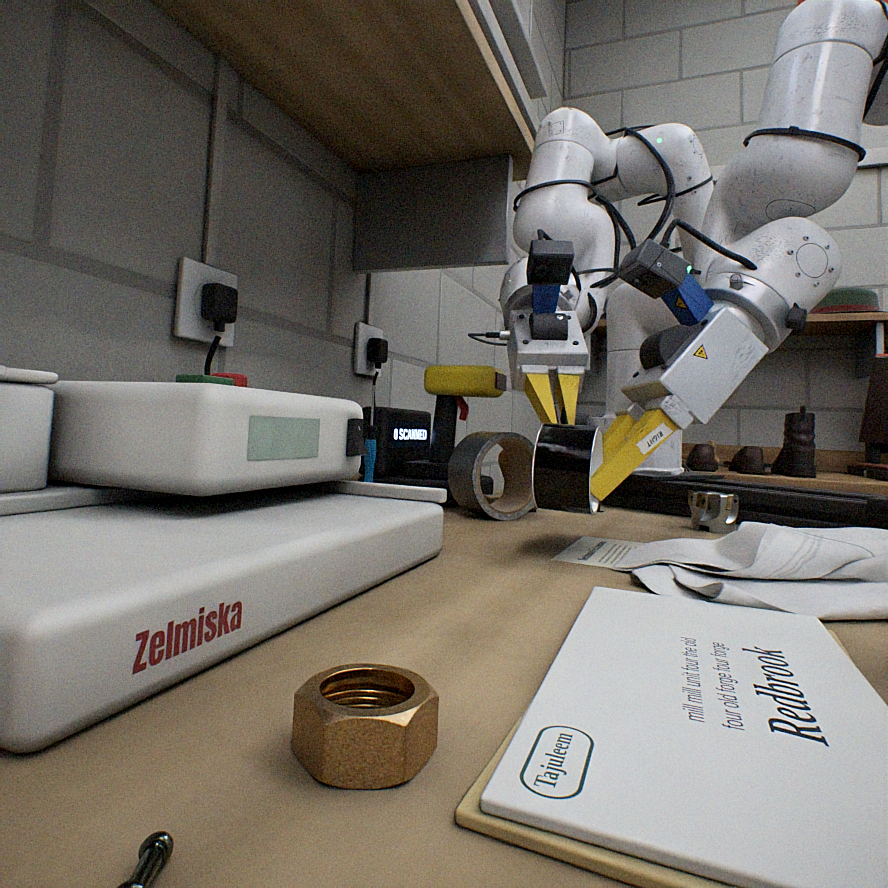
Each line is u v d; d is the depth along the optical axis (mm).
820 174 490
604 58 2633
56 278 510
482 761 175
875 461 2034
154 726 186
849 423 2190
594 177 812
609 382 896
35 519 308
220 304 641
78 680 174
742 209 555
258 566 251
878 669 262
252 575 246
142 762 167
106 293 555
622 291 892
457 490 656
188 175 645
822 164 489
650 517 725
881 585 347
